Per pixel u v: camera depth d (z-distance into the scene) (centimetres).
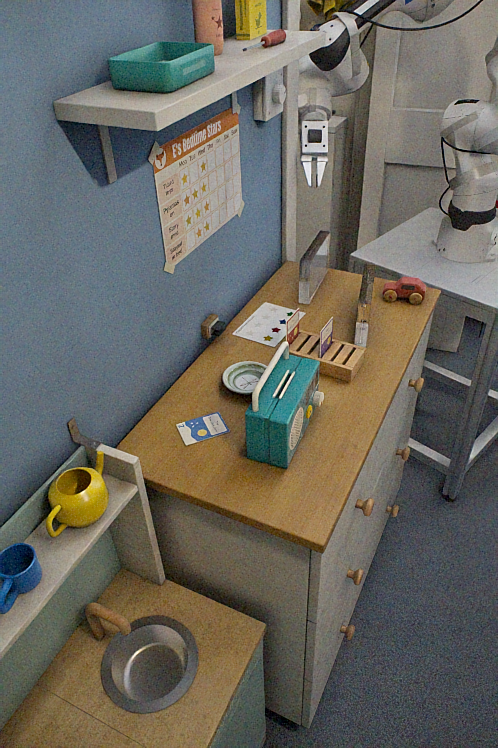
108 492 89.8
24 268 73.8
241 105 113.2
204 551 102.4
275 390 94.4
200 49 75.3
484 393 156.9
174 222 102.0
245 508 89.1
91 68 75.5
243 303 138.1
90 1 72.5
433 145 200.2
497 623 154.1
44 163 72.4
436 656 147.9
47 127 71.4
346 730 135.4
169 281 105.8
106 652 98.7
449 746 132.1
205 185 108.3
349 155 232.4
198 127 101.2
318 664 114.7
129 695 97.4
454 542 174.0
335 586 108.4
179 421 105.0
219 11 86.6
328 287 140.0
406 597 160.8
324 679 130.0
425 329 134.3
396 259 162.5
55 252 78.0
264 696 120.1
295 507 88.9
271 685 122.9
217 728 90.0
